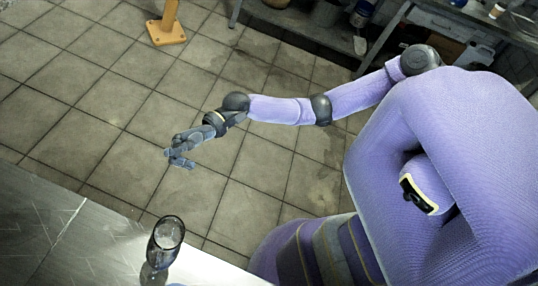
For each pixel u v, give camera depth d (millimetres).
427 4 2195
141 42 2316
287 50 2701
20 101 1753
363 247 1034
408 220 781
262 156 1928
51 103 1796
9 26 2089
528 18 2338
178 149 705
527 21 2321
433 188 695
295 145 2052
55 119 1737
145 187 1618
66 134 1696
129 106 1920
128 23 2413
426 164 728
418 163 732
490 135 711
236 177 1789
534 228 575
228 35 2631
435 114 736
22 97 1773
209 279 707
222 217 1616
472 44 2755
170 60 2269
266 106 881
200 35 2539
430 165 726
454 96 779
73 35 2185
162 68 2198
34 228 685
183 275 699
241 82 2306
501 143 701
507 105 797
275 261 1378
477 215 610
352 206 1852
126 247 707
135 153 1728
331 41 2627
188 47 2409
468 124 722
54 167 1565
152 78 2115
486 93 810
